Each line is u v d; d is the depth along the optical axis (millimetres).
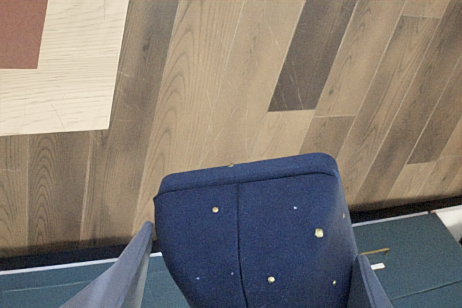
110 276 168
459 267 2034
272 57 1581
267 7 1466
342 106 1811
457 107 2039
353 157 2003
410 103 1924
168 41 1428
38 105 440
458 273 2010
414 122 2001
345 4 1547
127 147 1606
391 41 1701
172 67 1484
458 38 1799
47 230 1703
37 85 428
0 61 375
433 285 1941
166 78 1500
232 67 1555
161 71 1480
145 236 189
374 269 1935
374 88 1810
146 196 1761
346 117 1852
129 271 172
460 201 2441
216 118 1655
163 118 1585
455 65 1881
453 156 2242
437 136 2109
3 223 1620
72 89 442
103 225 1777
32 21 365
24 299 1543
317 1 1508
